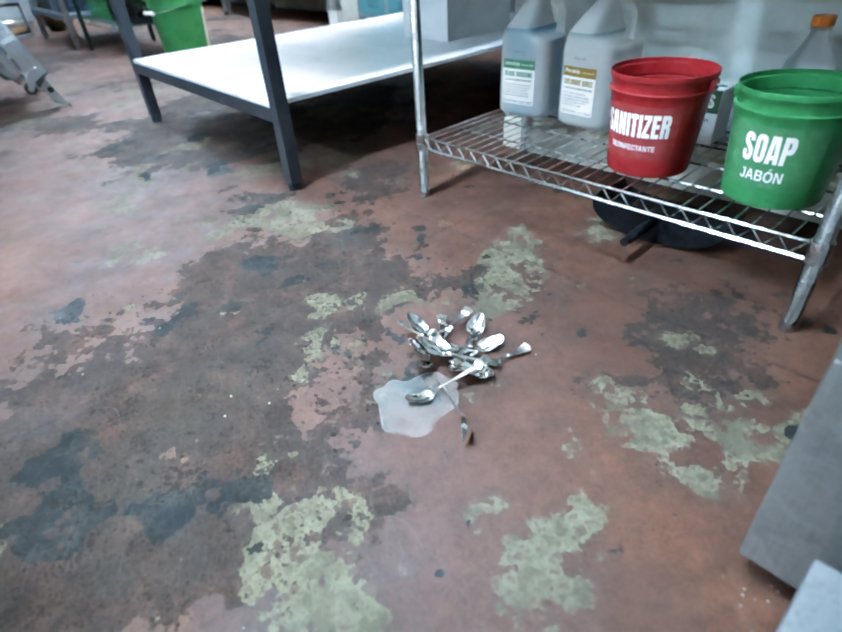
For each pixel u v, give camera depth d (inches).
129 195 61.47
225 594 23.42
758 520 20.93
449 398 32.19
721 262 42.64
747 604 21.88
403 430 30.36
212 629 22.29
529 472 27.57
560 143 61.86
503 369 33.99
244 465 29.03
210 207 57.44
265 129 79.53
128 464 29.60
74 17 145.22
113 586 24.05
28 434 31.92
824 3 40.99
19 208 60.08
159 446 30.51
